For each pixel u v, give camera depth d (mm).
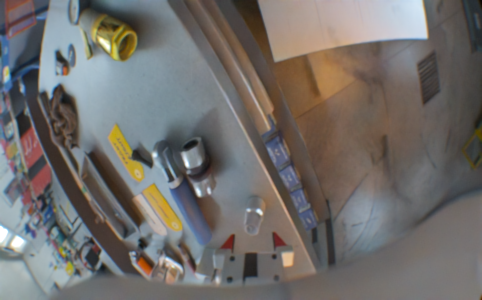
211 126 260
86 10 206
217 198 318
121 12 220
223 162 280
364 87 844
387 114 835
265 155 280
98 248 1718
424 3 371
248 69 431
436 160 711
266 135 940
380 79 780
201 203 337
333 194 1218
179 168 316
